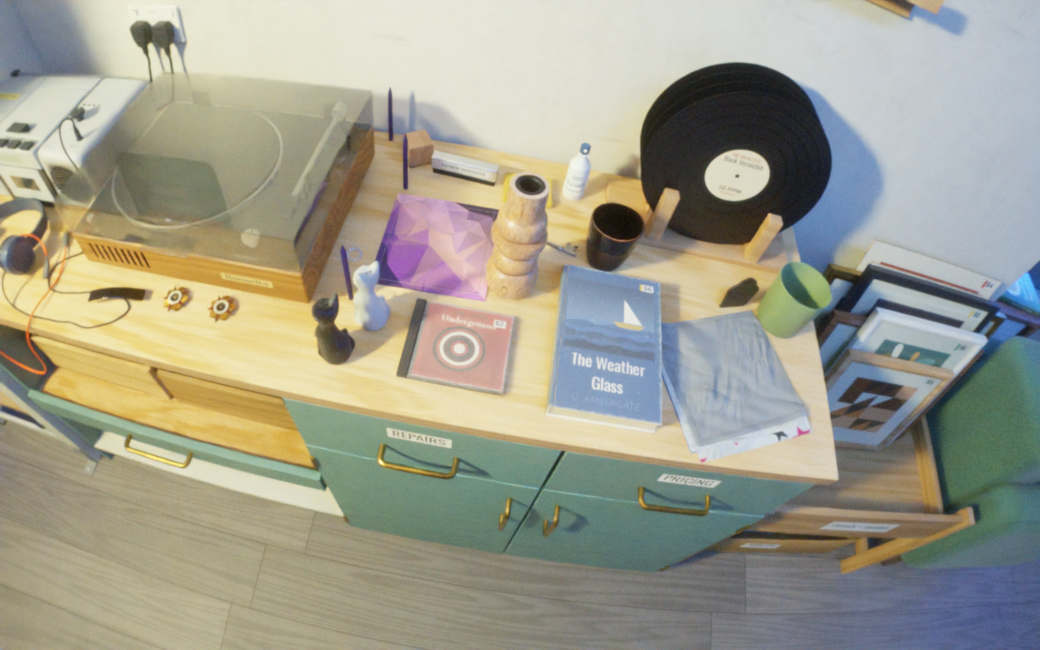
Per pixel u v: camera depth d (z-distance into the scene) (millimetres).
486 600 1367
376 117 998
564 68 878
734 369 822
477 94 939
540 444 733
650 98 904
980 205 946
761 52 799
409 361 742
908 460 1317
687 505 888
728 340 851
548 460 780
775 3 726
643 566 1319
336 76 928
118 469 1364
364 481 983
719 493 827
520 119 973
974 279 1046
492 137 1013
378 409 709
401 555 1398
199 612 1209
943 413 1381
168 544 1287
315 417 762
